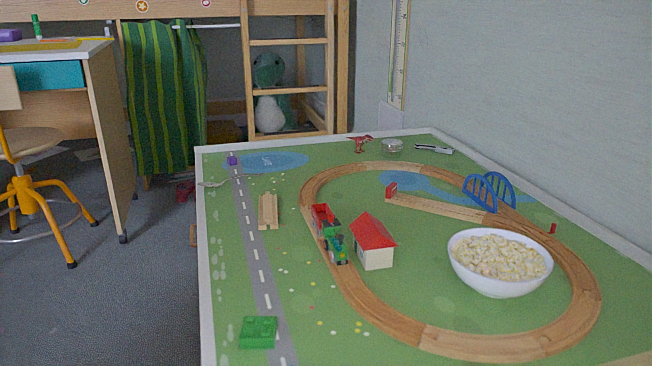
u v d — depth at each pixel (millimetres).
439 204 991
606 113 879
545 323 657
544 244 843
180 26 1930
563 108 985
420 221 944
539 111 1058
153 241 1734
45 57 1357
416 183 1125
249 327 625
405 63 1702
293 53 3081
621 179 862
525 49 1080
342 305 696
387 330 635
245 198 1045
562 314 657
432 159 1281
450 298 711
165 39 1894
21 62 1357
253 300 706
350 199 1041
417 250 841
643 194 819
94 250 1672
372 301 686
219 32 2901
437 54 1484
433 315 674
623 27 821
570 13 936
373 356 599
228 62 2989
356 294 702
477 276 667
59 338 1250
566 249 826
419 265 795
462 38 1333
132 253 1655
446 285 742
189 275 1531
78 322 1311
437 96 1514
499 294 671
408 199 1015
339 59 2158
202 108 2062
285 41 2008
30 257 1626
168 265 1585
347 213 977
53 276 1520
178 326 1300
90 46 1503
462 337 619
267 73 2478
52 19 1788
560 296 714
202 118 2074
